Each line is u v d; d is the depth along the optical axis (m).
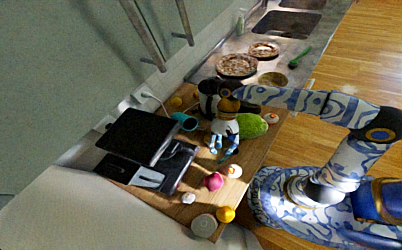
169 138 0.522
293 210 0.697
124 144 0.520
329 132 1.689
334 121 0.376
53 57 0.207
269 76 0.981
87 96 0.264
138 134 0.534
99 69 0.259
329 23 1.222
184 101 1.001
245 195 1.481
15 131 0.211
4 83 0.184
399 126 0.324
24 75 0.194
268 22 1.500
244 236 1.041
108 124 0.712
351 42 2.330
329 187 0.535
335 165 0.460
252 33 1.273
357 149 0.391
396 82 1.900
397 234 0.615
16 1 0.162
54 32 0.197
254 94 0.439
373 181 0.608
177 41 0.367
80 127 0.278
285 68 1.041
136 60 0.305
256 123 0.703
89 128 0.292
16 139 0.216
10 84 0.188
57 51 0.208
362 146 0.379
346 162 0.429
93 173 0.811
